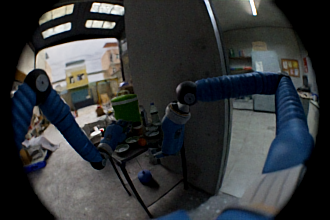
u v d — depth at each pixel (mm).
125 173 578
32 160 1138
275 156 119
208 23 535
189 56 729
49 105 202
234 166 1209
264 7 967
